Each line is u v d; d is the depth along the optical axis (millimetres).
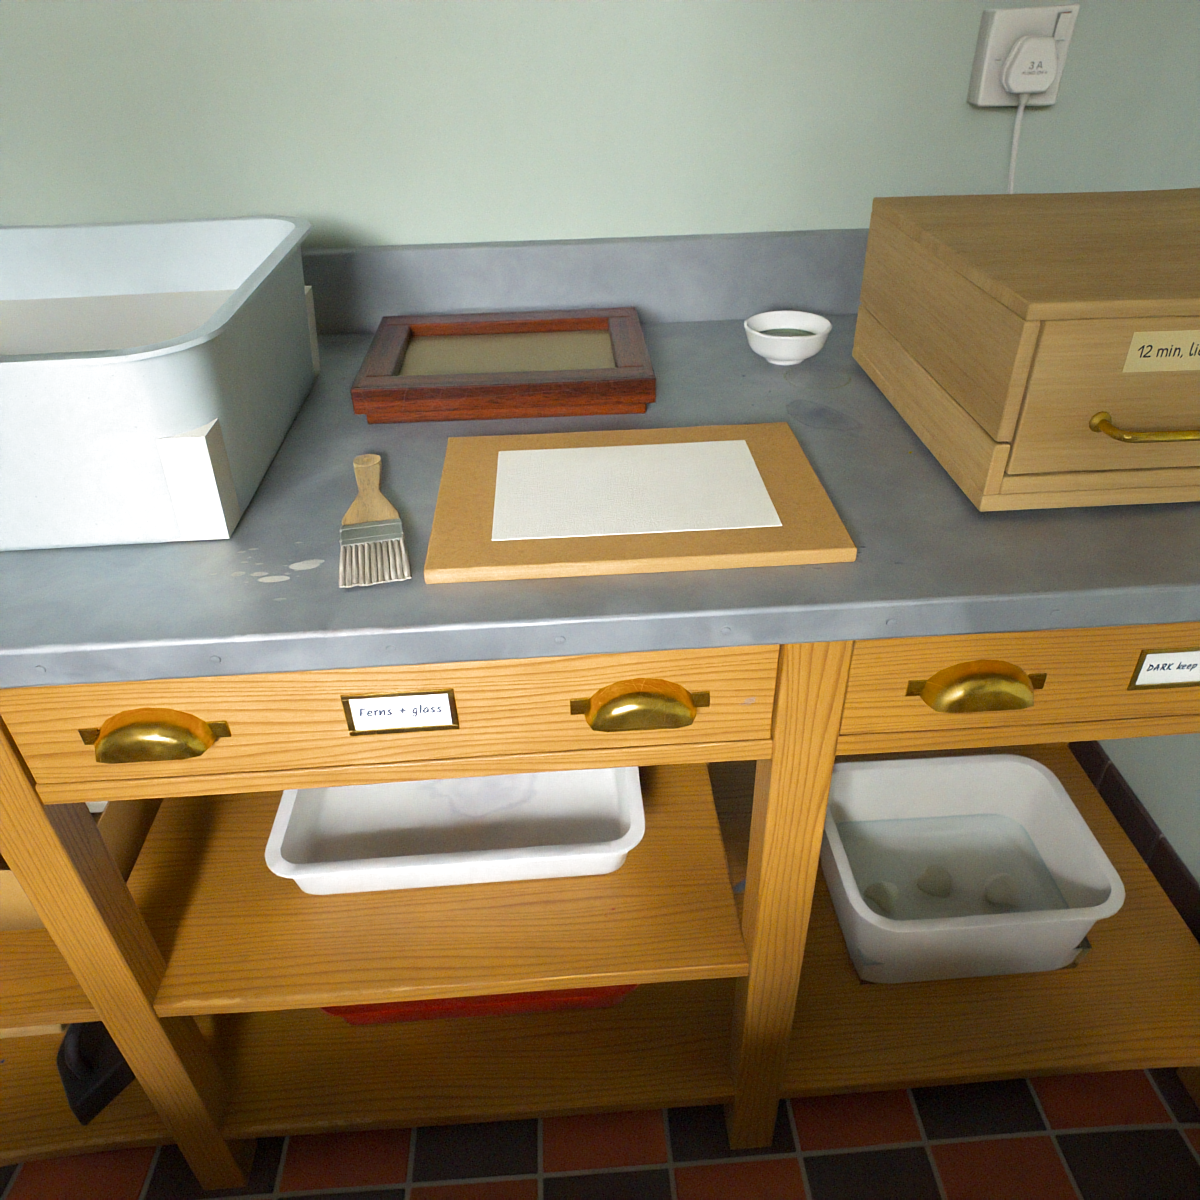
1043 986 1117
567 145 998
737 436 789
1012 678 670
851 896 1062
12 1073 1055
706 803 1048
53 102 944
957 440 713
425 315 999
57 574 649
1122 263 669
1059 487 674
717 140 1004
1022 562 636
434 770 708
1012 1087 1136
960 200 852
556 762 712
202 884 971
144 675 595
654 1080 1033
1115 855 1277
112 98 944
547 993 1057
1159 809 1277
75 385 595
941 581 619
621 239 1042
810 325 982
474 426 847
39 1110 1020
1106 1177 1052
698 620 599
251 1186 1061
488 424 850
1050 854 1195
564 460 756
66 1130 1002
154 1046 886
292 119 966
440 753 698
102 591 630
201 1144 998
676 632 603
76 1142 991
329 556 661
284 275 814
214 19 911
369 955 897
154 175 987
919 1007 1098
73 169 979
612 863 952
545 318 984
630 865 978
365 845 1005
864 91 985
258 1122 1003
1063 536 664
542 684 666
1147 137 1030
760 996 903
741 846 1302
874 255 875
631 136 997
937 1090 1136
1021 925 1030
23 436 615
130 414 611
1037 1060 1041
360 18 918
